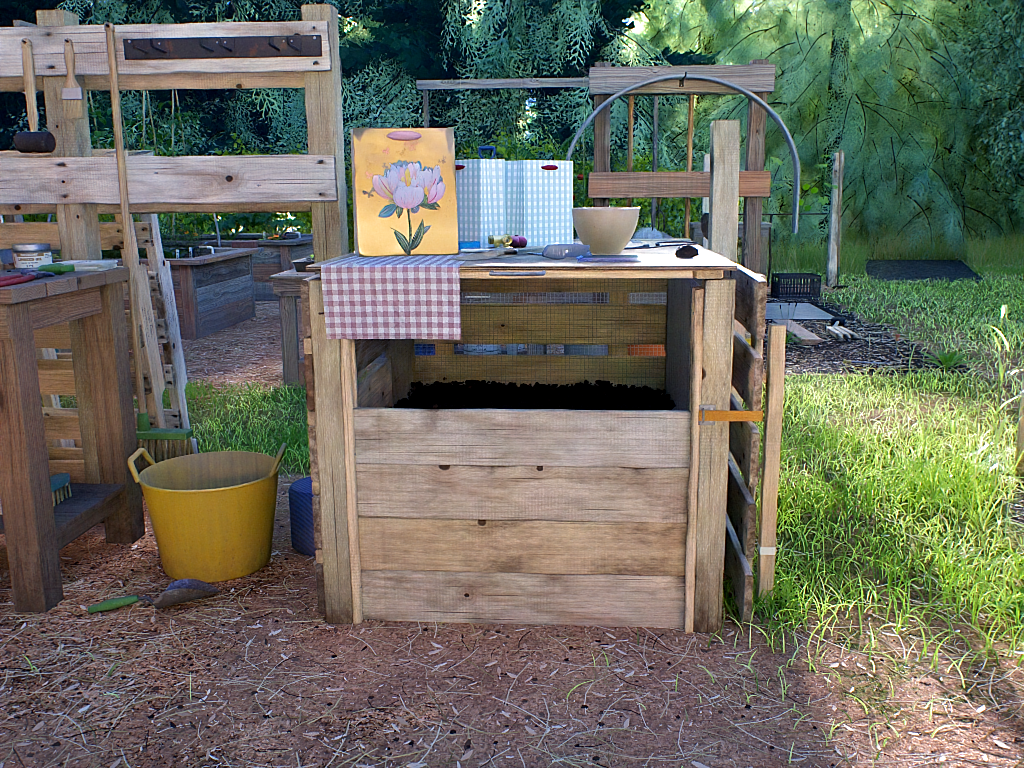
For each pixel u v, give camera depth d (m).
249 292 8.114
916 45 14.226
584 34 13.748
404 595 2.436
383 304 2.238
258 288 9.338
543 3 14.049
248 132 15.026
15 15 15.179
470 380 3.203
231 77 2.944
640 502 2.338
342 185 2.947
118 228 3.110
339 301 2.244
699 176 5.272
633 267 2.184
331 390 2.310
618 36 14.413
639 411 2.296
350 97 16.056
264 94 14.563
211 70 2.838
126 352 2.944
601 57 15.178
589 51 15.176
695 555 2.332
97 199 2.944
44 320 2.541
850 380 5.194
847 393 5.006
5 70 2.882
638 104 14.738
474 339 3.276
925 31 13.519
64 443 3.592
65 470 3.445
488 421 2.323
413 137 2.485
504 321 3.255
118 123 2.858
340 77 2.917
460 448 2.343
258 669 2.210
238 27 2.806
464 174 2.814
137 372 3.006
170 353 3.403
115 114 2.851
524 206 2.850
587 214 2.478
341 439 2.334
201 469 2.954
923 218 15.224
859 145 14.099
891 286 9.996
